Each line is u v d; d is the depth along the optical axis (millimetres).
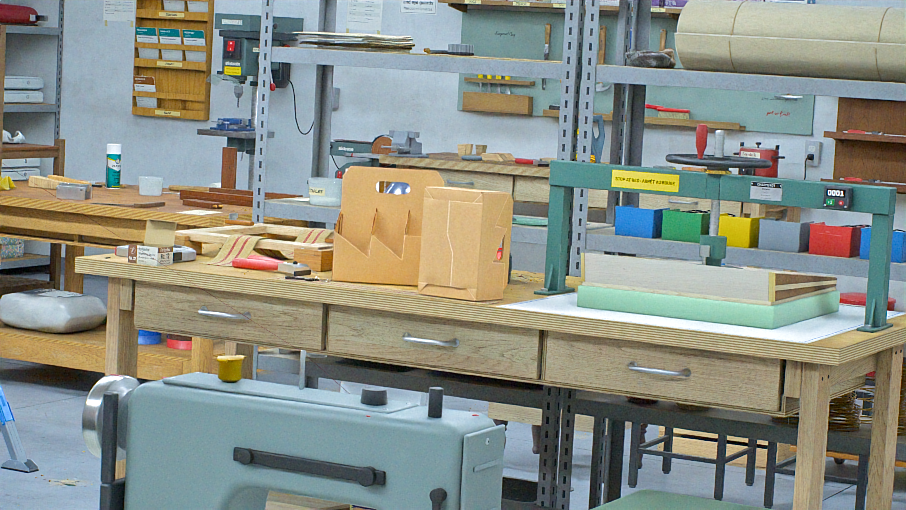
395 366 5950
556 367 4846
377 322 5061
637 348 4748
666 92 10450
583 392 5736
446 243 4930
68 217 8285
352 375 5957
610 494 5977
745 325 4724
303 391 2487
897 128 9916
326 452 2406
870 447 5072
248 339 5238
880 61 5230
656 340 4662
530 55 10786
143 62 11881
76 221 8268
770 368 4603
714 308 4756
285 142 11533
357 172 5225
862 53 5242
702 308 4769
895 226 9970
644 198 9863
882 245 4774
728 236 5433
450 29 11016
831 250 5306
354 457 2389
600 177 5085
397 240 5233
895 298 9991
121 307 5417
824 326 4804
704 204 9725
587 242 5592
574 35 5570
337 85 11357
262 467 2448
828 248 5310
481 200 4876
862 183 9824
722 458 7005
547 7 10514
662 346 4719
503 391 5736
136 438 2530
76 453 7236
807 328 4752
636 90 5865
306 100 11454
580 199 5591
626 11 5830
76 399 8269
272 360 6080
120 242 8254
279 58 6006
